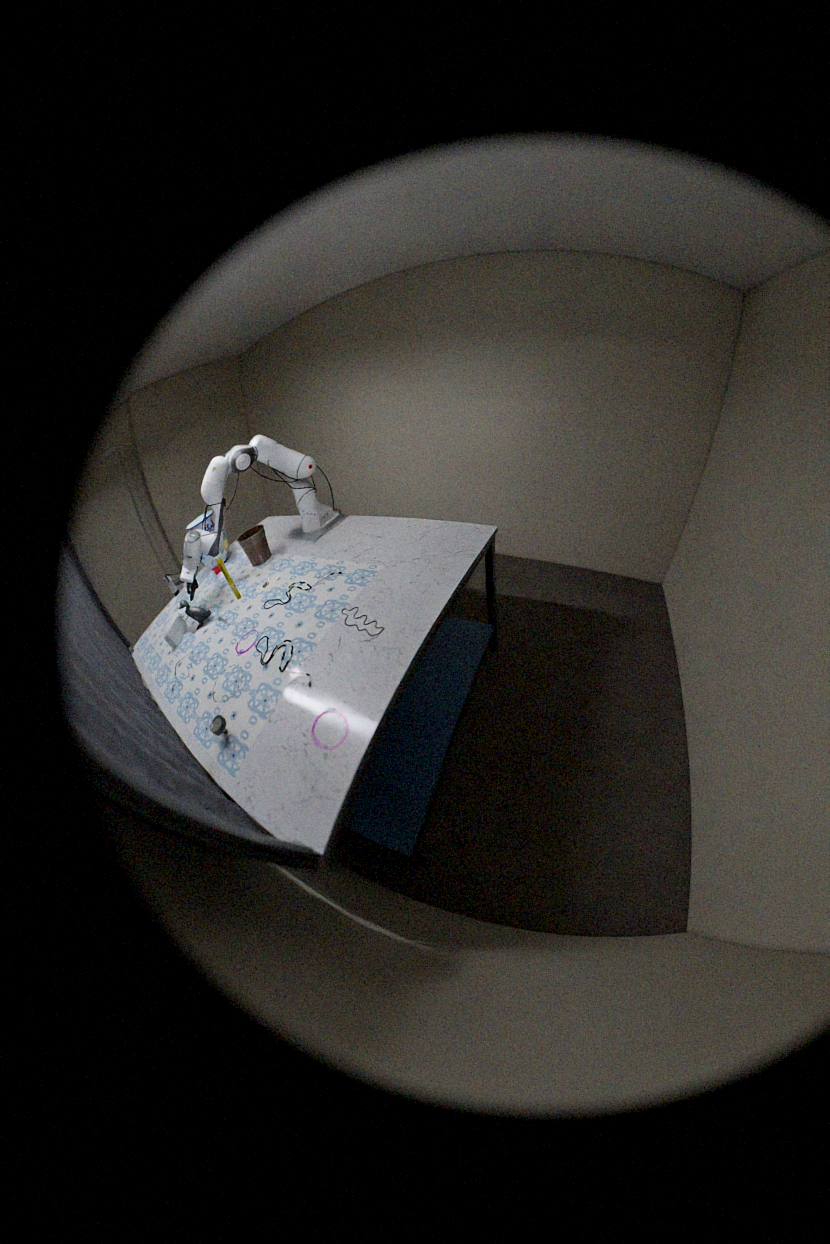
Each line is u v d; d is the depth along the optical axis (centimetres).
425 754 104.4
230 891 14.9
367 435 183.9
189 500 123.1
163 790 11.1
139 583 85.8
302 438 181.9
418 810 87.9
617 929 74.6
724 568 136.9
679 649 183.9
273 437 177.1
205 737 38.1
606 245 66.2
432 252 68.4
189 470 109.9
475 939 52.9
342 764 46.9
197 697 44.2
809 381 55.7
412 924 49.7
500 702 151.9
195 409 82.7
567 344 128.9
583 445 178.2
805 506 73.4
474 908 78.4
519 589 221.1
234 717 45.5
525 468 196.7
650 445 169.0
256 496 215.6
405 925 47.0
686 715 152.0
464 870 90.1
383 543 107.1
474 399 162.4
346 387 151.1
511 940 58.6
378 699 59.4
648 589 239.0
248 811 32.1
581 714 151.4
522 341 130.0
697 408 142.5
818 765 53.2
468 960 37.2
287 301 59.7
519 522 229.7
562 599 217.5
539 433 176.6
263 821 32.2
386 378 149.1
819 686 61.7
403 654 69.4
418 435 184.2
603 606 216.6
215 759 35.9
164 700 37.5
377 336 122.3
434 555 102.5
